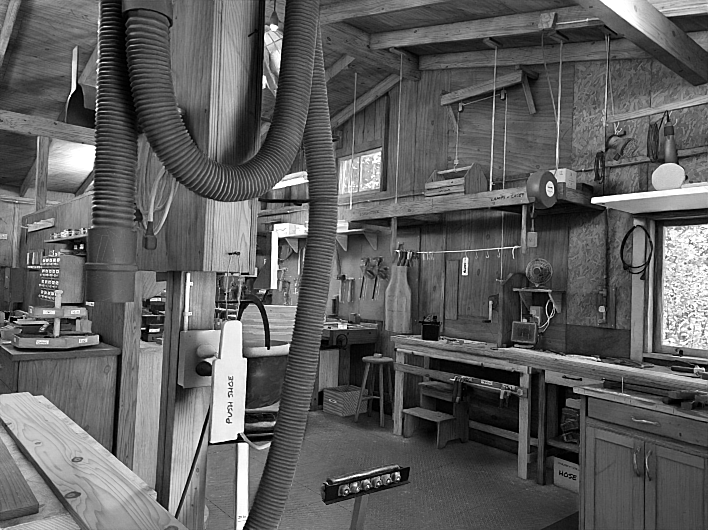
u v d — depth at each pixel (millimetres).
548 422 4147
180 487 1251
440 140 5201
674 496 2316
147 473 3389
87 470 1281
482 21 4017
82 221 4075
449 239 5057
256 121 1196
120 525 1007
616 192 3906
